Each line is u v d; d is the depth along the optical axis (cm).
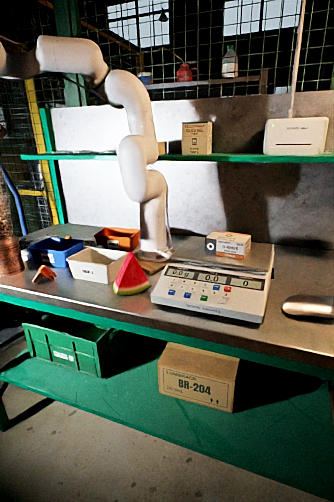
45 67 79.8
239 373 116.8
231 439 96.1
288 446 93.6
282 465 88.2
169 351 113.6
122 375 123.1
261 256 83.3
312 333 65.7
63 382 119.9
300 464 88.4
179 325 70.1
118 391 115.2
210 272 79.3
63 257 99.4
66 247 111.5
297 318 71.3
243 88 126.6
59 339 121.9
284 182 111.8
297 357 61.6
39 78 138.9
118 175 136.8
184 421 102.5
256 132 109.1
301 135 91.3
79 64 80.2
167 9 1332.6
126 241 112.4
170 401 110.5
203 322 70.3
